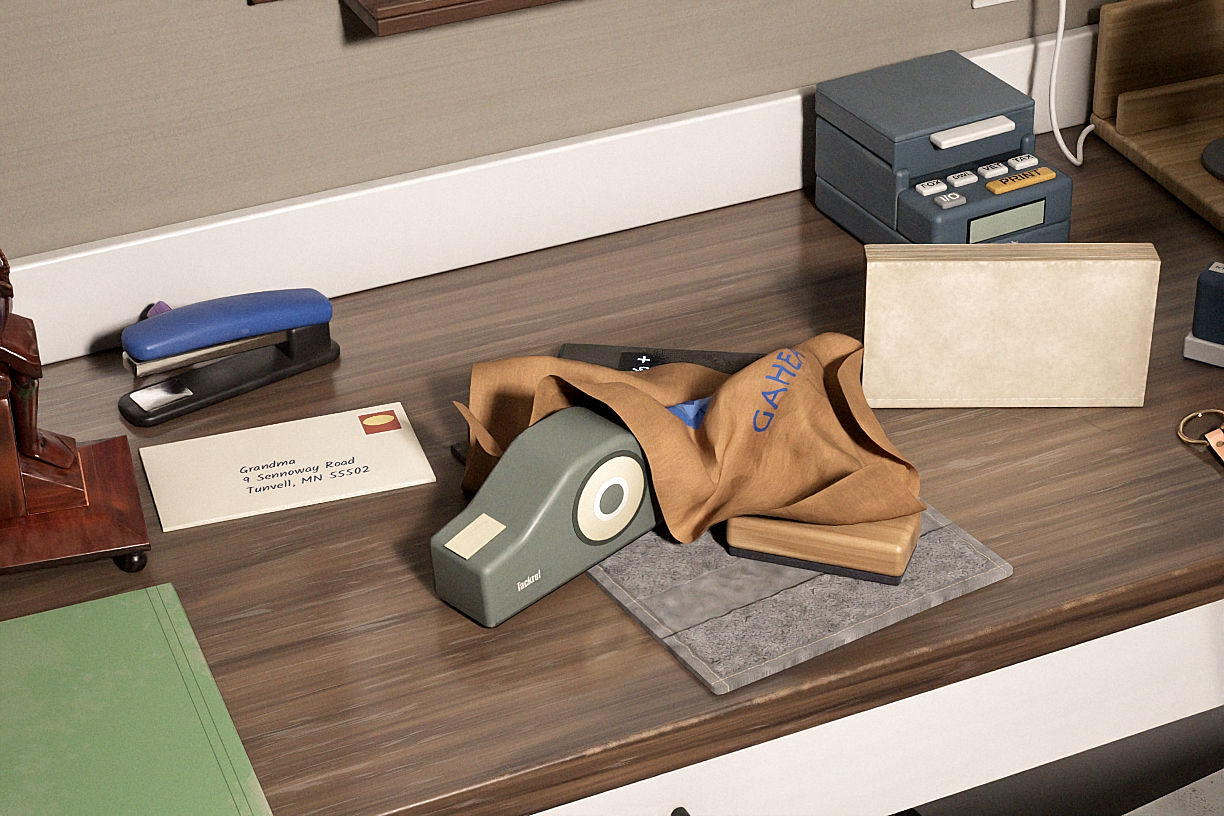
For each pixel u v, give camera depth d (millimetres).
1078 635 1477
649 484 1496
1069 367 1619
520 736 1374
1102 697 1554
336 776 1350
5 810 1326
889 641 1437
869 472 1438
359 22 1702
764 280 1784
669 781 1437
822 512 1455
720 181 1862
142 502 1569
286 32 1683
